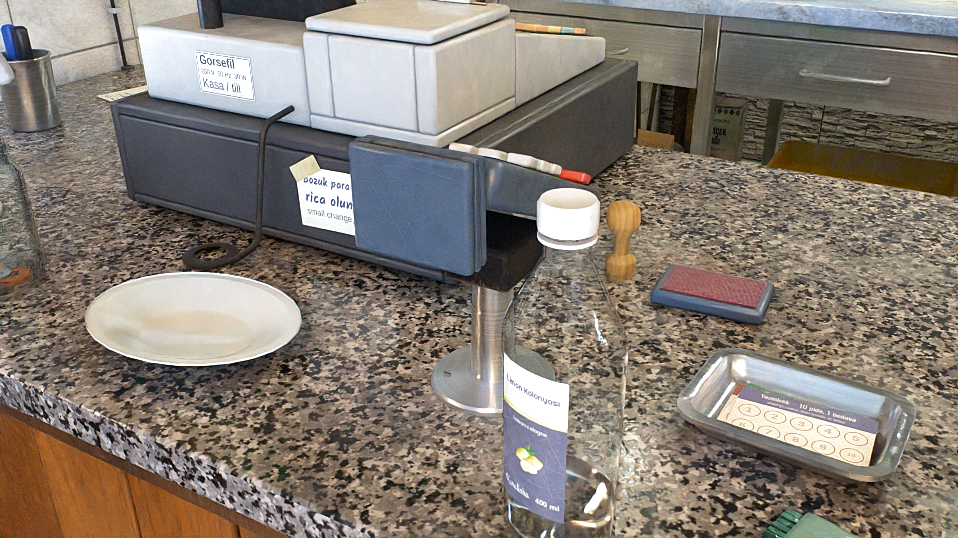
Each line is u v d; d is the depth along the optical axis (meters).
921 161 2.728
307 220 0.821
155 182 0.915
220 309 0.729
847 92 2.018
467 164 0.467
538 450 0.460
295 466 0.561
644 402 0.618
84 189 0.992
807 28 2.009
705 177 1.002
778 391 0.620
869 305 0.736
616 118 1.005
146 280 0.744
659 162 1.048
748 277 0.784
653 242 0.851
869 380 0.639
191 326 0.711
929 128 3.410
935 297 0.747
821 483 0.541
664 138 2.885
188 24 0.875
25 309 0.748
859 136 3.551
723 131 2.841
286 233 0.846
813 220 0.892
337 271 0.804
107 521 0.772
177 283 0.744
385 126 0.765
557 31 0.930
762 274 0.788
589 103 0.929
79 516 0.797
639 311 0.732
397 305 0.746
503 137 0.785
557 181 0.572
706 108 2.196
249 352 0.641
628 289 0.766
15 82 1.145
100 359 0.676
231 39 0.818
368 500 0.532
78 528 0.808
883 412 0.588
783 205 0.928
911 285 0.767
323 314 0.734
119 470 0.724
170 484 0.673
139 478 0.713
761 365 0.628
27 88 1.152
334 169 0.780
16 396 0.666
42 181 1.016
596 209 0.416
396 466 0.560
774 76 2.086
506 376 0.464
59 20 1.374
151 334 0.701
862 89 1.999
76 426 0.636
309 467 0.560
